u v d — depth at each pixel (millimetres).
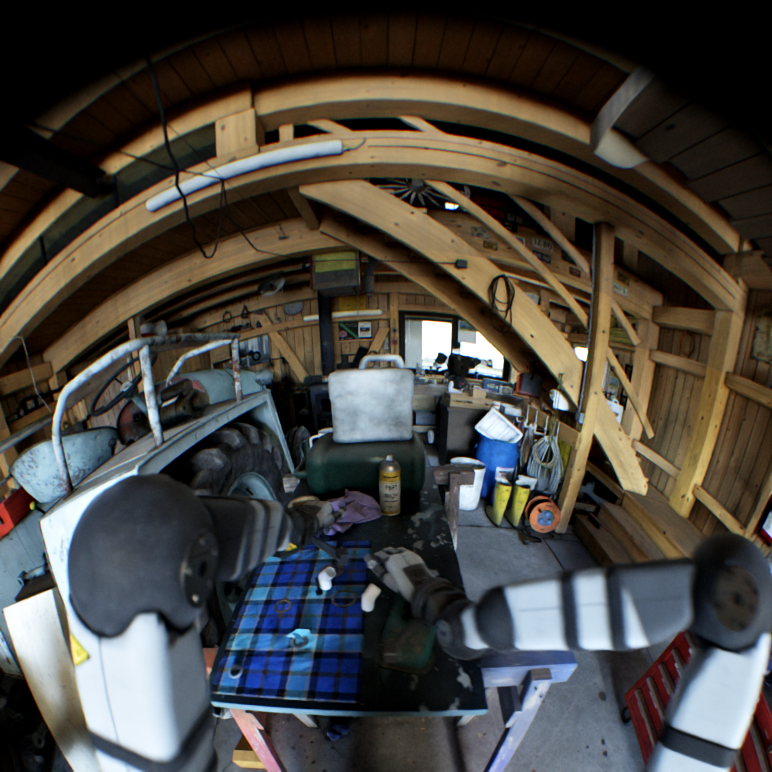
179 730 136
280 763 835
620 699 1373
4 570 560
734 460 1067
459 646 341
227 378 1337
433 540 848
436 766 1240
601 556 2067
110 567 88
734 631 95
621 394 2226
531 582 245
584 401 1503
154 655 111
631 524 1979
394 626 588
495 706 1411
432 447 3783
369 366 3594
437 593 386
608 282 625
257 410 1039
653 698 985
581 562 2134
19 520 563
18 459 360
